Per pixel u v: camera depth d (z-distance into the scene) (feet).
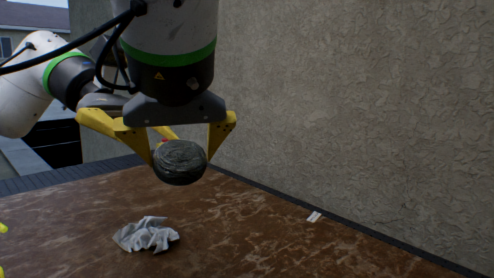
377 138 3.225
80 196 3.550
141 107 1.314
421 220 3.031
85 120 1.636
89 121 1.636
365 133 3.310
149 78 1.085
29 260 2.444
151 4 0.866
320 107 3.657
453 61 2.669
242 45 4.429
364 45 3.190
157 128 1.986
